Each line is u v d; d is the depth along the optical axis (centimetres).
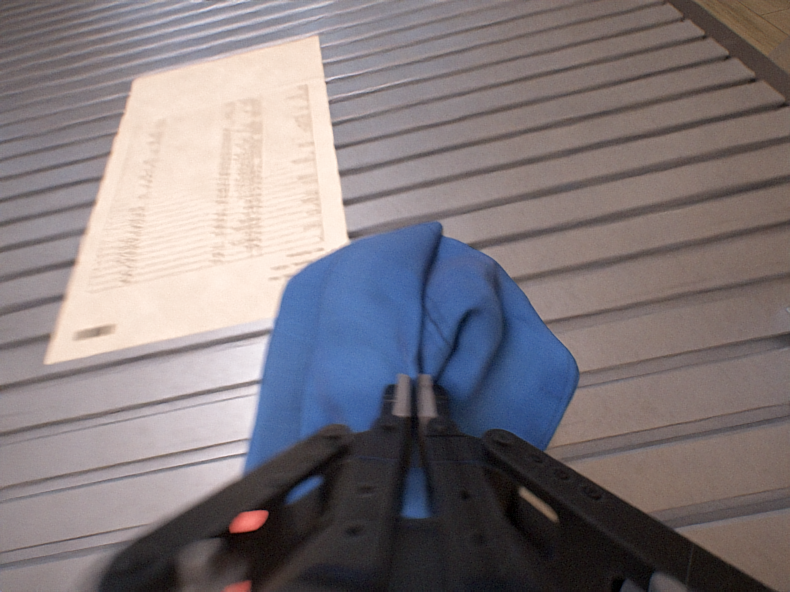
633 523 5.5
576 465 15.6
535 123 26.0
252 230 24.8
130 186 28.9
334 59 33.8
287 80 33.1
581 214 21.7
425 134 27.1
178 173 28.8
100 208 28.1
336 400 14.6
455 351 13.9
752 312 17.6
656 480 14.9
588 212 21.7
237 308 21.9
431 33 33.6
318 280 18.6
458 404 14.0
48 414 20.2
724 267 18.9
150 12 44.9
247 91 33.2
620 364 17.3
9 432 20.4
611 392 16.8
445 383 14.1
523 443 7.9
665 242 20.1
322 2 39.6
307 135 28.9
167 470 17.9
